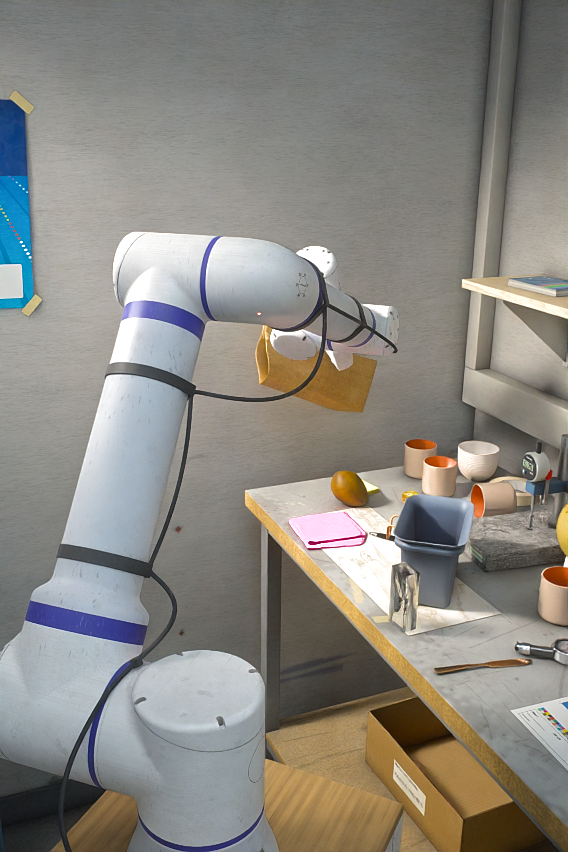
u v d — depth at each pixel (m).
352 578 1.704
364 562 1.767
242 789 1.020
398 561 1.772
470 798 2.051
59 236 1.868
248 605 2.339
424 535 1.746
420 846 1.918
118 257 1.245
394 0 1.996
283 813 1.229
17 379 1.924
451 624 1.550
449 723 1.346
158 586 2.216
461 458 2.160
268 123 1.969
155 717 0.985
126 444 1.157
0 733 1.073
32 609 1.115
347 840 1.183
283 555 2.334
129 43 1.806
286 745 2.228
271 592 2.147
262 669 2.238
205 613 2.294
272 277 1.179
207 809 1.004
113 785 1.039
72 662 1.070
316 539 1.842
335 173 2.067
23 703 1.064
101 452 1.161
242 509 2.243
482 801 2.042
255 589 2.332
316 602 2.424
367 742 2.149
